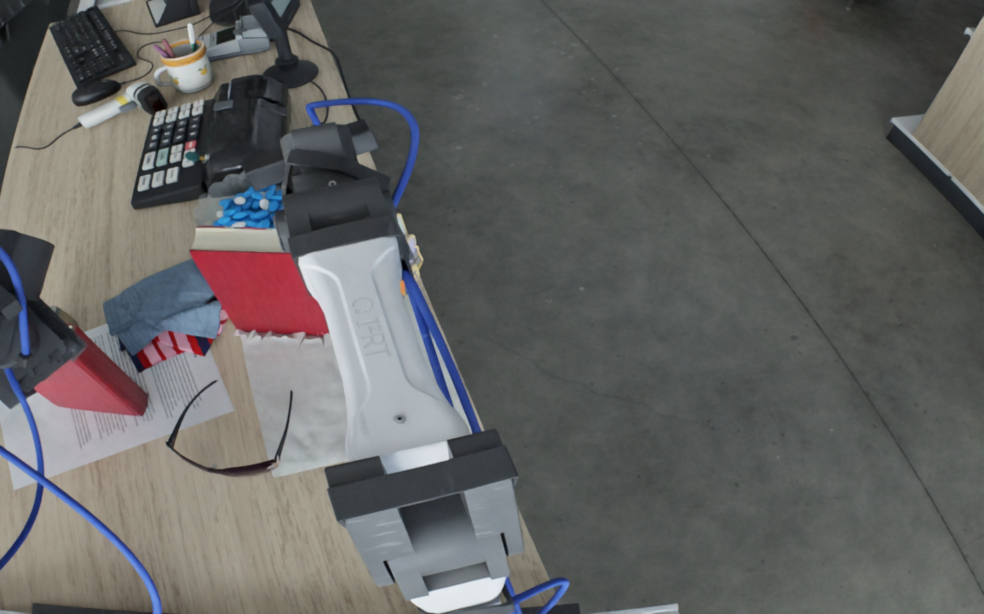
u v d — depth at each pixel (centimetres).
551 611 69.1
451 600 41.6
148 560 73.2
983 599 151.2
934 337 204.5
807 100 279.9
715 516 170.2
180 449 82.2
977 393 191.6
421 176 242.9
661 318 207.6
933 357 199.8
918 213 239.3
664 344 202.1
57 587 69.9
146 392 86.9
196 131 112.7
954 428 184.3
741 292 214.1
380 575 37.7
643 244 225.3
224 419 85.0
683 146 256.1
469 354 199.3
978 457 178.1
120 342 90.7
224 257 76.1
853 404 189.9
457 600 41.7
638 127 262.2
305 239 43.4
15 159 116.4
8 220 106.3
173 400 86.3
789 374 196.1
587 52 294.8
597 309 209.3
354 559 74.7
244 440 83.3
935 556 160.3
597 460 180.0
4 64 169.7
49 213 107.1
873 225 234.2
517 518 37.6
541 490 174.9
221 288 82.5
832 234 230.6
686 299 212.1
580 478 176.9
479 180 242.0
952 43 330.0
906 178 251.4
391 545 36.3
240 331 92.3
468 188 239.5
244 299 84.7
